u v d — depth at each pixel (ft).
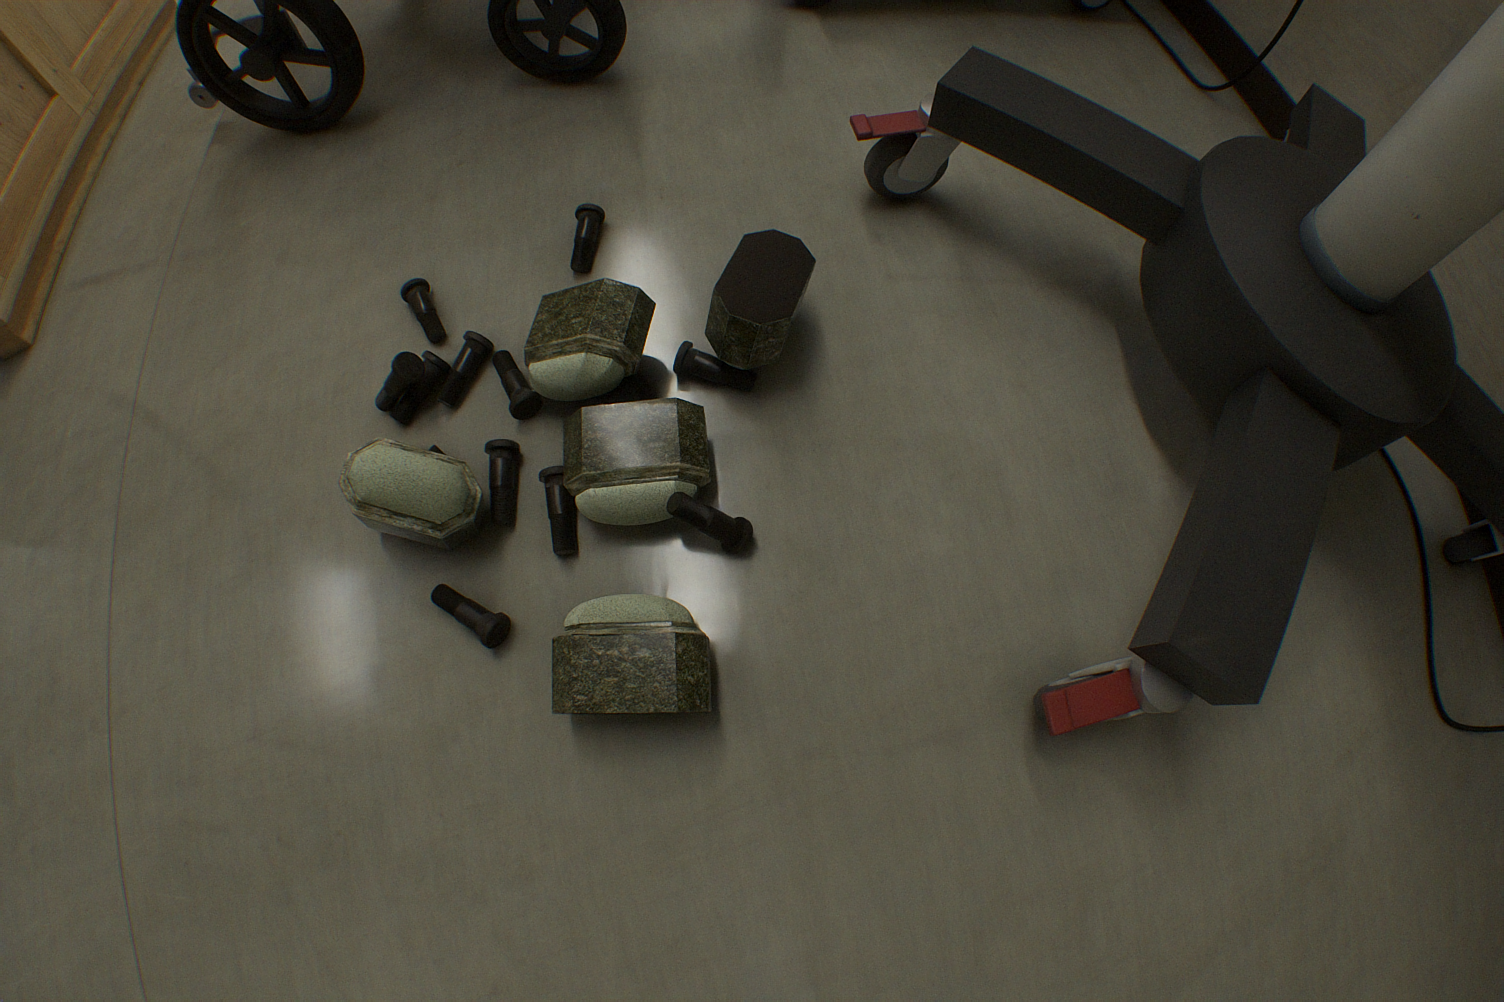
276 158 2.524
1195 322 1.657
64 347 2.202
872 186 2.323
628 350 1.867
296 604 1.887
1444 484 2.135
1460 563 2.022
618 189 2.411
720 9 2.825
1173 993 1.569
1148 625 1.428
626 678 1.626
